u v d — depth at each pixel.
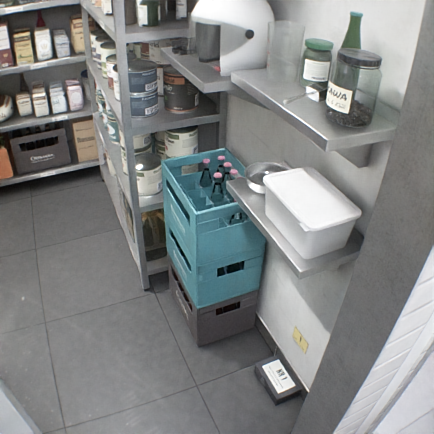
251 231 1.551
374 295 0.841
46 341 1.828
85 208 2.701
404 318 0.809
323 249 1.076
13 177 2.715
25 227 2.508
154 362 1.786
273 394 1.614
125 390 1.657
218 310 1.808
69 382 1.662
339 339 1.006
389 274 0.783
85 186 2.915
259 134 1.511
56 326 1.906
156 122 1.628
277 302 1.695
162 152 2.013
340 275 1.226
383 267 0.796
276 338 1.787
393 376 1.056
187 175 1.767
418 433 1.499
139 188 1.848
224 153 1.772
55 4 2.180
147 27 1.442
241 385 1.709
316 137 0.819
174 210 1.644
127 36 1.361
